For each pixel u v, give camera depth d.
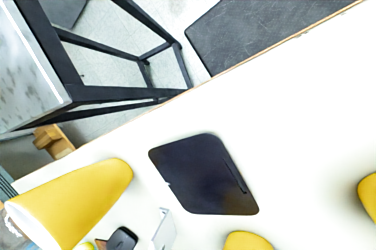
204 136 0.126
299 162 0.118
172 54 0.981
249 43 0.788
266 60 0.100
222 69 0.888
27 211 0.107
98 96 0.259
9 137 1.451
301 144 0.112
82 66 1.336
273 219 0.149
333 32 0.084
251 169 0.137
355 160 0.103
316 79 0.094
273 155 0.124
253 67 0.105
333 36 0.084
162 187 0.198
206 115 0.133
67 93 0.214
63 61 0.221
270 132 0.117
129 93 0.338
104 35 1.124
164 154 0.153
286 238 0.152
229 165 0.131
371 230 0.117
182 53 0.954
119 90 0.311
